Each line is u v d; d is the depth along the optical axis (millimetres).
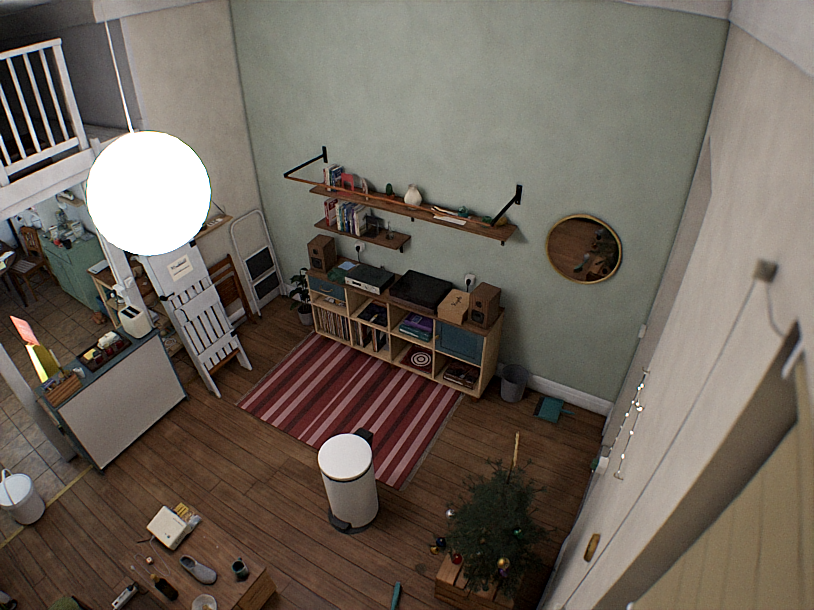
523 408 4112
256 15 3585
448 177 3567
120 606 2611
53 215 5160
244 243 4795
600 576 1155
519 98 2962
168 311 3771
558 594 2029
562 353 3917
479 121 3193
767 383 528
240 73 4020
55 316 5176
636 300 3307
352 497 2962
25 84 4172
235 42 3849
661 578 781
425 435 3892
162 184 1614
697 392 891
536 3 2571
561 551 2939
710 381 810
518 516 2323
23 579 2670
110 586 2733
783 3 790
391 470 3622
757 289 671
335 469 2854
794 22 701
